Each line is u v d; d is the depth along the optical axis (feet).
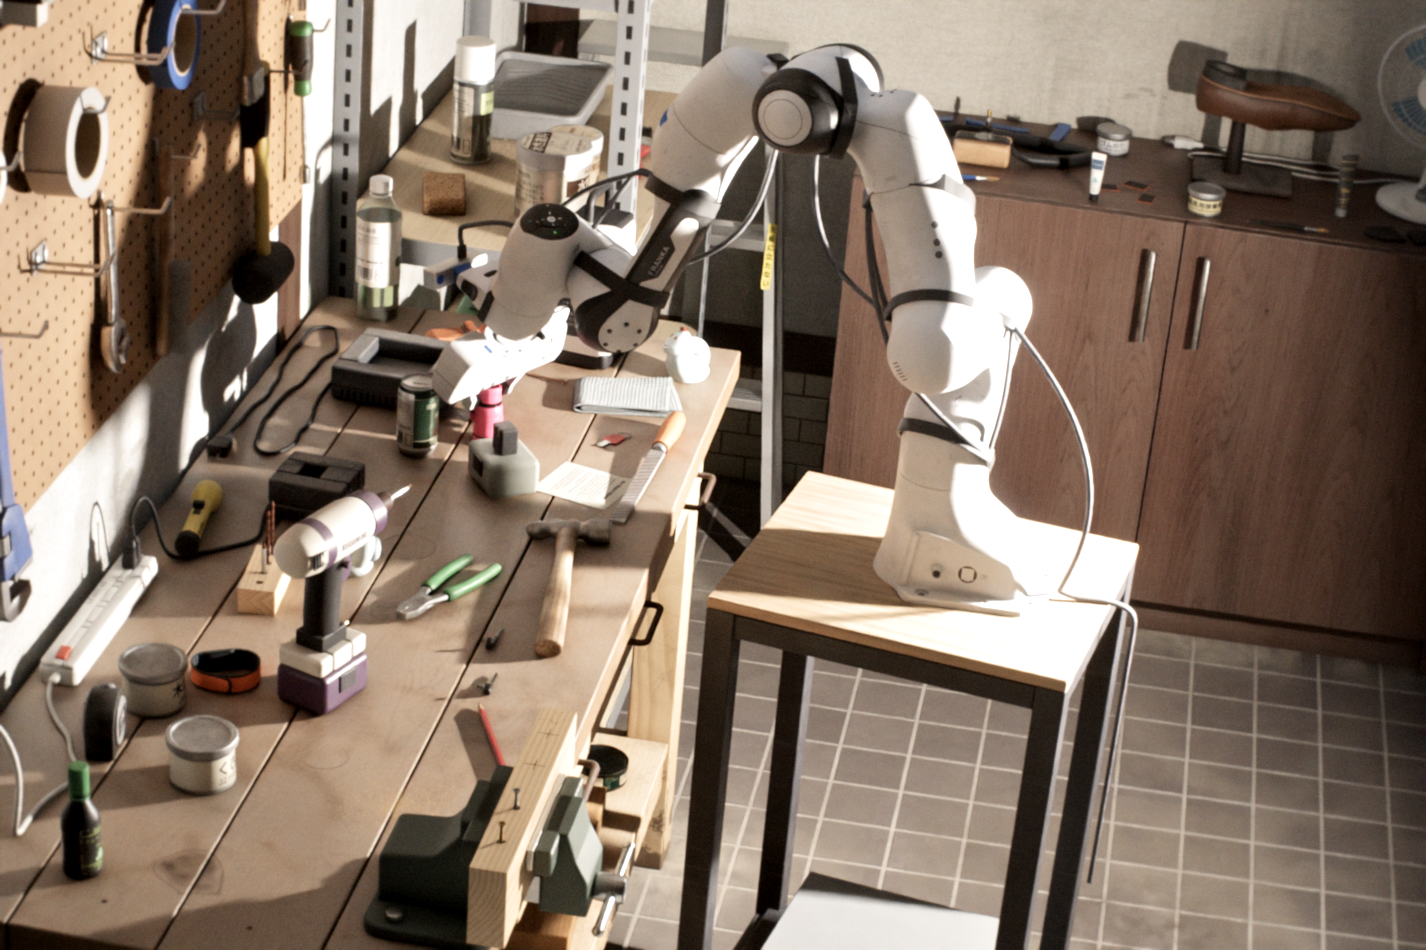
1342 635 16.902
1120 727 16.078
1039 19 16.862
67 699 10.233
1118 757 15.784
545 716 9.452
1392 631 16.669
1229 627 17.011
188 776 9.712
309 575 9.984
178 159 11.045
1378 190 16.433
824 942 12.625
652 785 13.780
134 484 11.348
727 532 17.865
